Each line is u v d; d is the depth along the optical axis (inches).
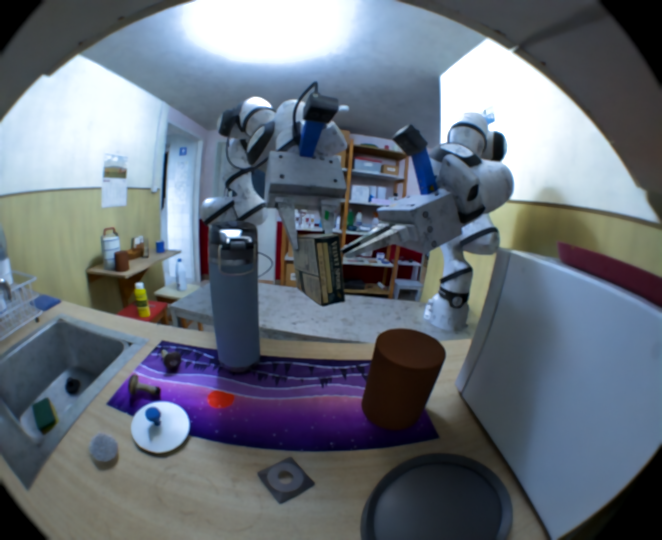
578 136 13.46
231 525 4.96
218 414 11.02
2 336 6.13
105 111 36.84
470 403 11.55
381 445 9.99
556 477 3.34
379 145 115.58
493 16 3.23
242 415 11.34
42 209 25.02
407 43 34.25
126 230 60.01
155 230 77.79
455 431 10.34
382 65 46.03
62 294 33.53
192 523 4.46
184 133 88.68
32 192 20.84
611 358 3.29
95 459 5.03
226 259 12.44
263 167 18.79
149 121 58.89
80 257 40.19
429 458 8.22
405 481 7.23
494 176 12.30
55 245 30.78
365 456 9.35
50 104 17.03
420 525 4.84
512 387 8.52
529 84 18.71
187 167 112.85
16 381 5.94
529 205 24.99
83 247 41.13
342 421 11.72
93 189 41.83
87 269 42.77
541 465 4.58
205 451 8.45
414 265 125.14
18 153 13.39
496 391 9.62
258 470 8.09
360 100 71.02
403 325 30.64
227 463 8.11
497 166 12.76
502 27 3.54
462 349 19.24
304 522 5.69
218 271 12.64
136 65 34.26
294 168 13.66
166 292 65.01
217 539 4.10
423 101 62.36
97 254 47.12
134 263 52.48
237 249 12.04
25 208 19.62
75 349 14.96
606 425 2.31
